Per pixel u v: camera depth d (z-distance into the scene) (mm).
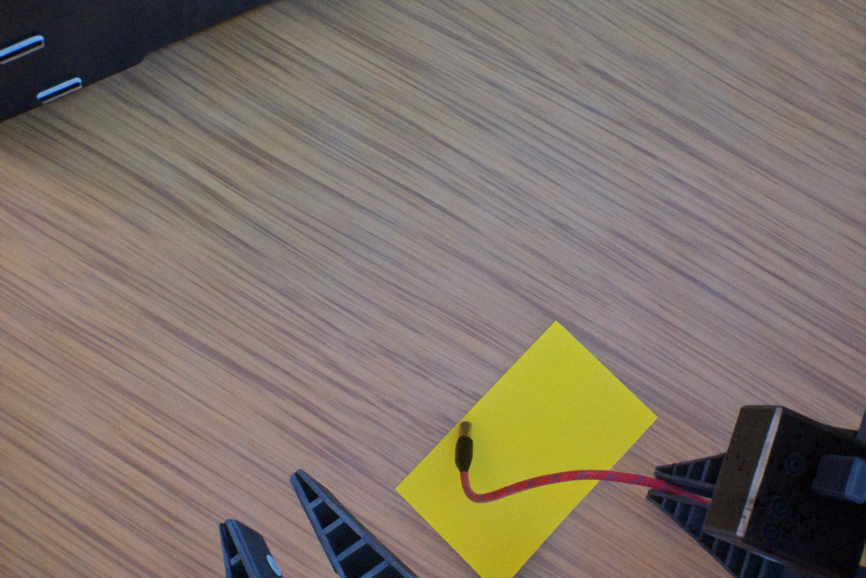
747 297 603
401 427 592
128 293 607
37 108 628
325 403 594
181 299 606
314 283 607
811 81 626
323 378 597
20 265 611
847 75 627
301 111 626
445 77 629
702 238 610
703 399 593
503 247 610
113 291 607
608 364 597
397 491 585
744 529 316
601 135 622
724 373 595
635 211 613
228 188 618
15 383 598
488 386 595
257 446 590
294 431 592
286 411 594
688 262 607
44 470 589
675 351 598
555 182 617
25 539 582
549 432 590
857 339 598
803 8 635
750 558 410
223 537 329
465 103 626
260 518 583
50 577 579
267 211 615
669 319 601
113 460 590
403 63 631
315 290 606
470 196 616
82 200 618
